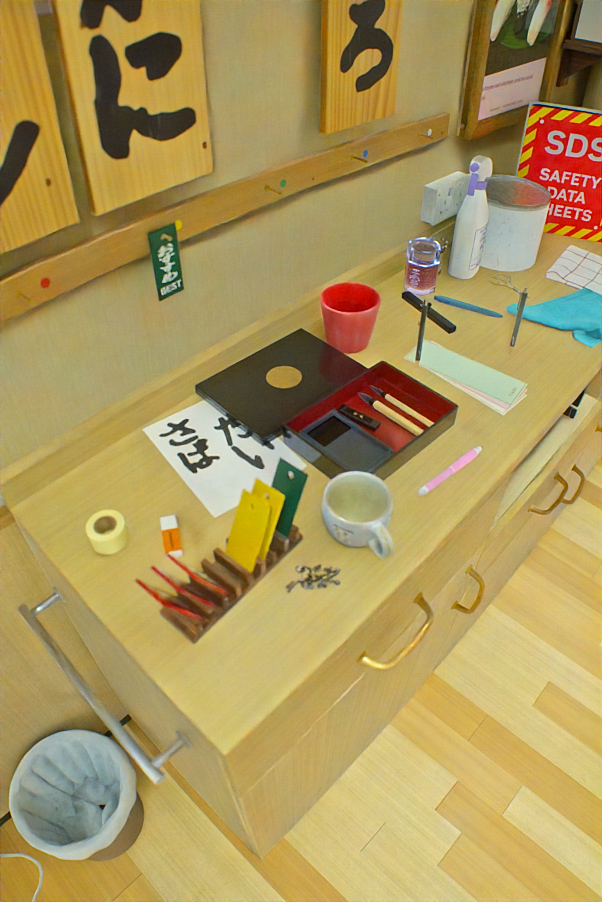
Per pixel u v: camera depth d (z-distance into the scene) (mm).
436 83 1091
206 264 912
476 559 1061
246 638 685
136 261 813
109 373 879
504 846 1214
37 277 696
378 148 1043
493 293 1228
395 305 1192
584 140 1269
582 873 1161
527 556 1793
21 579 920
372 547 737
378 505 790
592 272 1297
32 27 523
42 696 1111
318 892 1162
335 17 788
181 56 657
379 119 1027
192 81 687
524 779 1320
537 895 1137
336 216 1082
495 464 878
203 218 840
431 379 1022
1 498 832
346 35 821
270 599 723
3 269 673
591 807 1261
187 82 682
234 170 855
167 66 651
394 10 861
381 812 1283
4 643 959
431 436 894
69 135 647
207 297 949
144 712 1000
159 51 634
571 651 1558
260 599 723
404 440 909
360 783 1334
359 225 1147
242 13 719
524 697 1472
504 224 1223
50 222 652
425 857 1207
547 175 1352
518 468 1225
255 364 1026
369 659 780
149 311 876
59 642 1071
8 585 905
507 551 1317
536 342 1101
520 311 999
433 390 939
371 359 1063
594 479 2013
